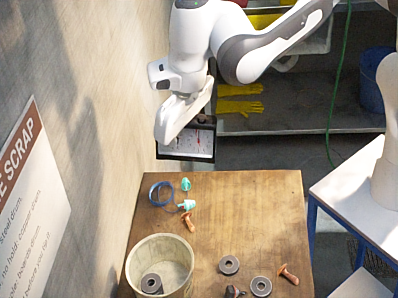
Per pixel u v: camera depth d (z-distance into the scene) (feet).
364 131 8.580
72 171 3.085
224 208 4.560
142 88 5.069
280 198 4.582
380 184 4.643
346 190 4.882
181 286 3.634
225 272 3.996
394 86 4.087
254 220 4.419
